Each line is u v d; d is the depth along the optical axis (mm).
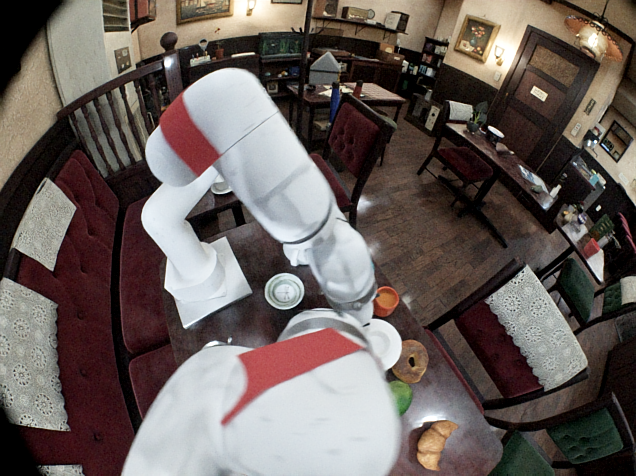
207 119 127
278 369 90
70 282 346
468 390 668
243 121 140
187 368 80
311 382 86
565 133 1468
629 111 1133
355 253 260
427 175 2153
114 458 188
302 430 65
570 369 392
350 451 61
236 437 63
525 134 1914
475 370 1094
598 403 324
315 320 151
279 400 74
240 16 1606
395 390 389
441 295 1364
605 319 840
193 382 73
